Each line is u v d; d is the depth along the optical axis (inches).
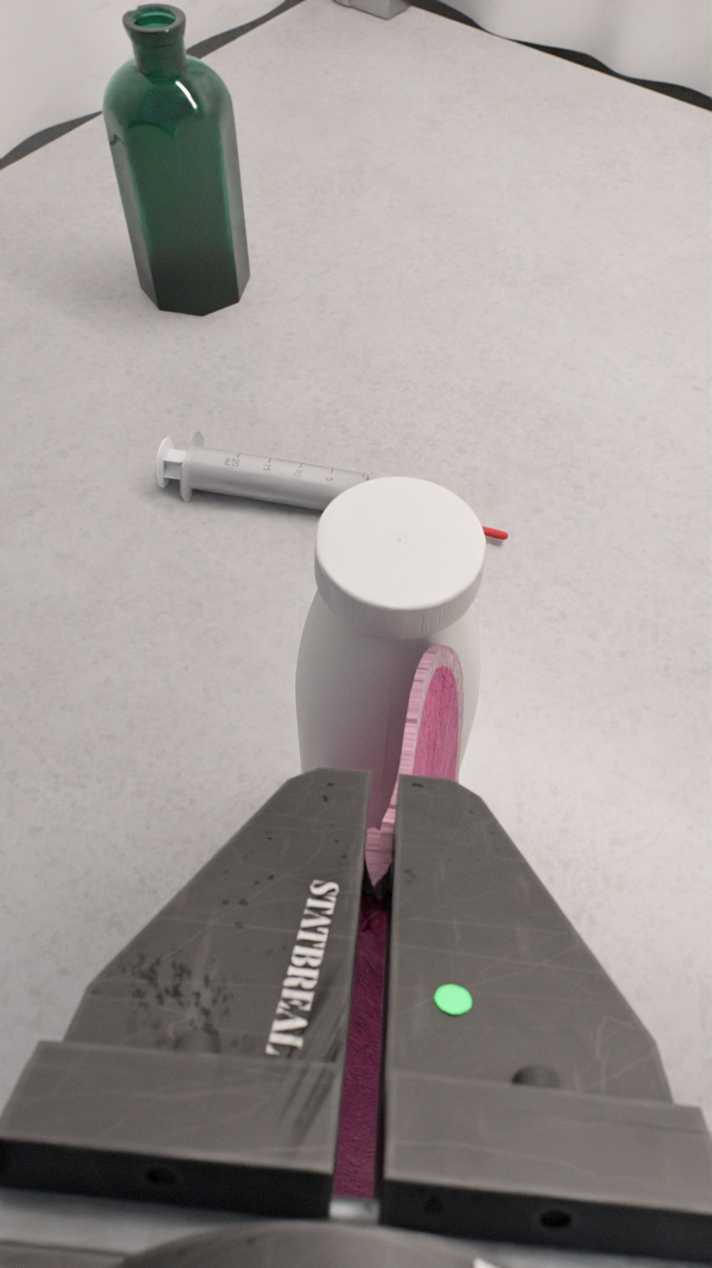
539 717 15.73
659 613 17.00
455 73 28.22
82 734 15.38
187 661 16.22
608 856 14.37
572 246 23.33
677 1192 3.46
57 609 16.79
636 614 16.97
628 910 13.90
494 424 19.69
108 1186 3.56
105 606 16.85
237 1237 2.90
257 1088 3.77
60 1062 3.84
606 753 15.37
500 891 5.44
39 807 14.65
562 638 16.64
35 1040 12.74
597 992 4.75
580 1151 3.60
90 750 15.22
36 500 18.25
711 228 23.89
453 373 20.57
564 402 20.11
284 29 29.62
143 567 17.37
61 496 18.32
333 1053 4.27
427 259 22.91
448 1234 3.54
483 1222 3.50
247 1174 3.48
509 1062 4.29
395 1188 3.46
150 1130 3.56
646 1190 3.46
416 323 21.52
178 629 16.60
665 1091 4.21
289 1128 3.61
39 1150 3.51
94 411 19.68
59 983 13.16
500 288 22.32
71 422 19.48
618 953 13.55
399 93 27.48
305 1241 2.85
